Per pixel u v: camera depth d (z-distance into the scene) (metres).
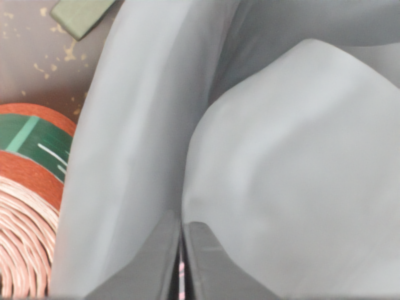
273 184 0.136
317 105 0.138
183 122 0.164
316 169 0.138
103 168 0.147
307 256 0.141
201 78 0.175
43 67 0.259
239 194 0.135
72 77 0.260
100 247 0.135
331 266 0.148
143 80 0.158
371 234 0.150
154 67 0.160
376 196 0.145
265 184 0.136
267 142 0.137
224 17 0.186
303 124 0.137
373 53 0.192
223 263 0.108
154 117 0.154
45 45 0.257
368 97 0.138
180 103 0.163
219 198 0.135
